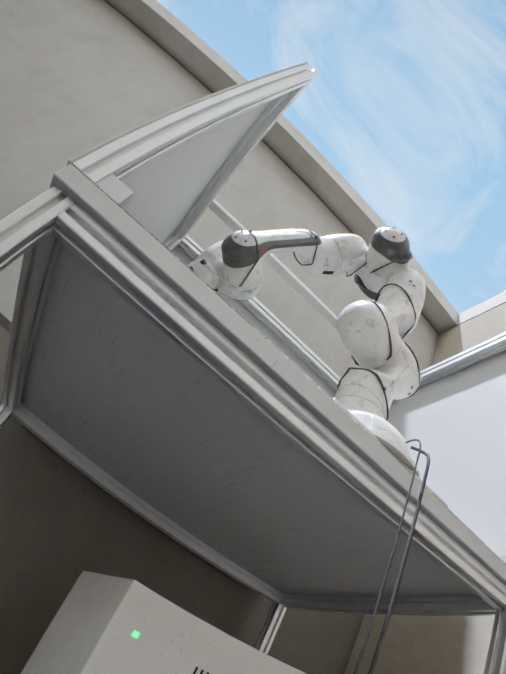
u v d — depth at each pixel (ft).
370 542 2.540
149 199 2.876
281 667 1.982
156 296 1.547
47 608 3.194
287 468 2.254
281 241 3.221
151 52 6.326
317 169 7.485
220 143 3.249
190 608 4.011
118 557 3.756
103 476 3.569
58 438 3.421
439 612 2.740
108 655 1.541
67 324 2.101
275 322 5.475
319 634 4.831
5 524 3.215
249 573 4.080
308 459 2.110
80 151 4.831
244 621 4.315
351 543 2.651
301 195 7.530
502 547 2.830
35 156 4.394
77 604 2.182
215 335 1.655
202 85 6.877
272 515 2.787
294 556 3.224
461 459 3.821
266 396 1.707
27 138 4.378
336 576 3.222
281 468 2.279
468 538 2.178
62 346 2.291
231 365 1.654
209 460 2.551
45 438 3.350
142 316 1.807
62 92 4.891
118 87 5.577
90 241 1.445
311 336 6.420
